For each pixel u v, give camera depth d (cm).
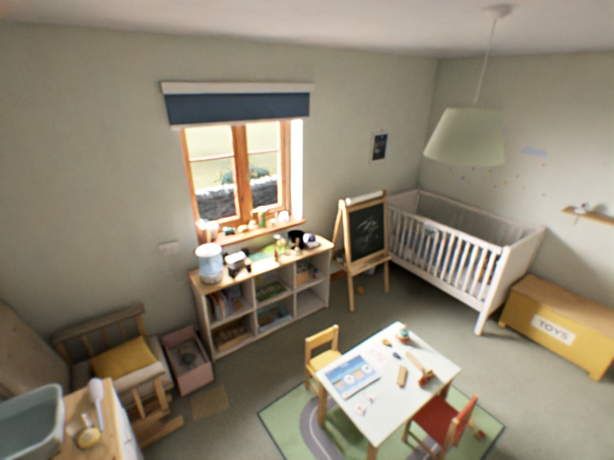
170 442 199.1
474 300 283.0
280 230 286.6
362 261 309.1
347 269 300.2
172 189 216.0
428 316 309.7
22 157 163.7
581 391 237.3
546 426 212.6
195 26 151.2
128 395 183.8
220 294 244.8
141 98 185.2
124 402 181.4
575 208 262.2
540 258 298.2
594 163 249.0
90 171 183.8
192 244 240.7
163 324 252.2
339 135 287.5
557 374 250.7
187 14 122.1
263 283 289.5
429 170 373.6
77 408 132.0
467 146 109.4
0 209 166.3
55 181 175.8
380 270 383.0
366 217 300.7
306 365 221.5
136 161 196.2
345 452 195.2
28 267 183.5
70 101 166.7
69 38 157.4
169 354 239.1
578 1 91.6
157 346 218.1
